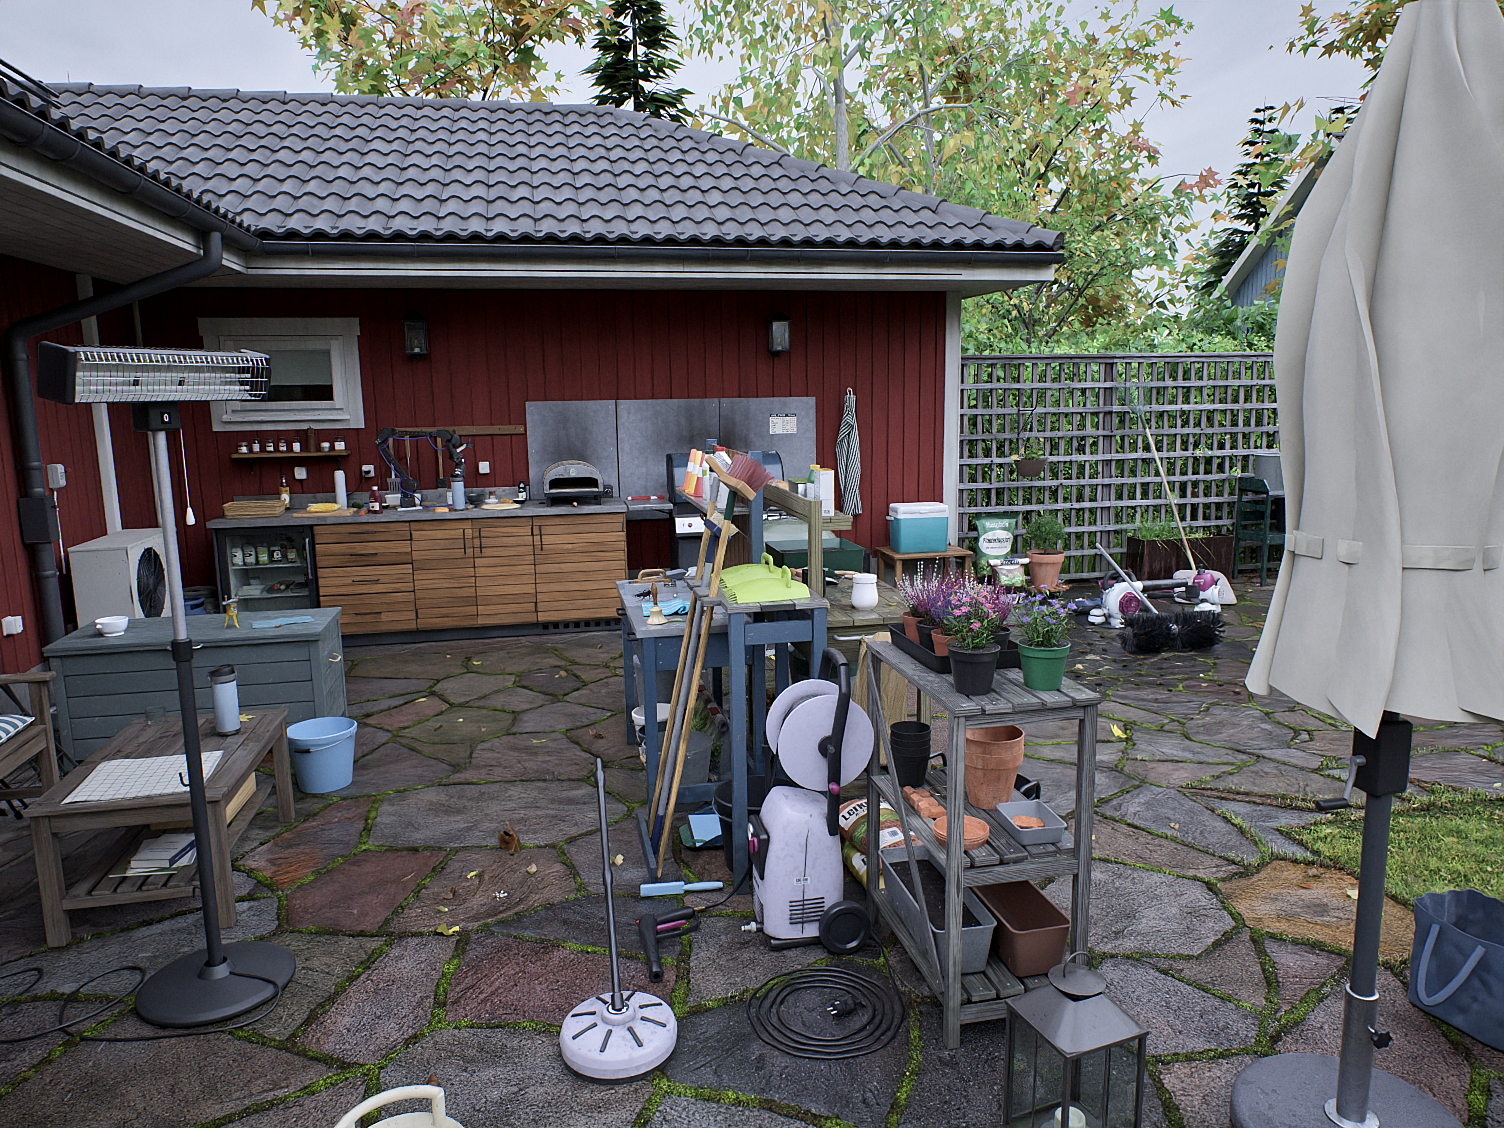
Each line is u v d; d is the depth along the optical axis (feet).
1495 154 5.856
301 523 21.916
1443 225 6.136
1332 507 6.600
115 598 18.401
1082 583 28.937
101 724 15.503
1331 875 11.700
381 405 23.938
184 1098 8.275
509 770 15.320
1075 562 29.369
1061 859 8.740
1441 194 6.133
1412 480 6.312
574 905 11.290
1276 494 27.661
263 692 15.928
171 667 15.582
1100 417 28.165
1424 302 6.211
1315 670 6.704
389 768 15.475
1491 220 5.941
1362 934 7.278
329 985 9.828
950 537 27.498
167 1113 8.105
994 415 27.496
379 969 10.093
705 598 11.357
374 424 23.972
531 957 10.259
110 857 11.394
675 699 12.716
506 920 10.981
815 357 25.956
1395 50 6.327
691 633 12.887
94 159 12.193
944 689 8.734
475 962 10.187
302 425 23.615
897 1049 8.754
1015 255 22.964
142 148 23.130
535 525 23.104
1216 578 26.808
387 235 20.310
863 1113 7.986
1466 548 6.222
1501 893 11.172
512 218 21.686
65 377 7.830
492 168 24.354
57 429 18.634
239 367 9.735
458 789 14.607
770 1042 8.830
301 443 23.702
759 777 12.522
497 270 21.078
